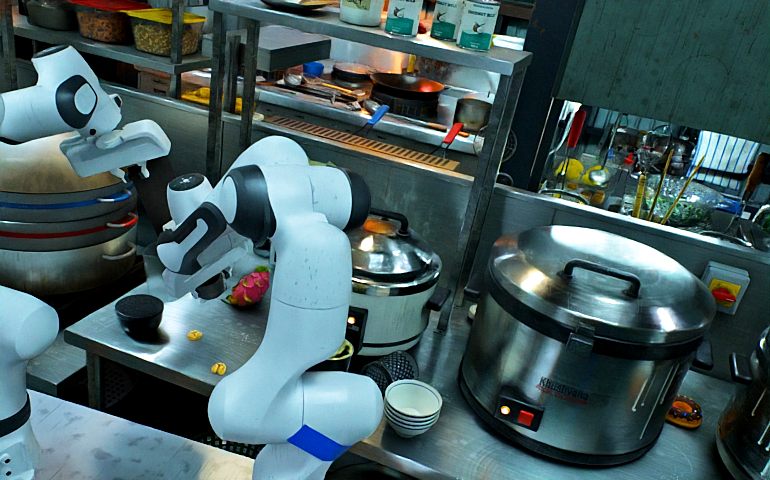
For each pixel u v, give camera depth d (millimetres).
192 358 1529
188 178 1336
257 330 1667
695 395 1710
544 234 1502
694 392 1722
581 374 1289
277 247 945
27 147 1713
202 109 2055
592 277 1332
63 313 1913
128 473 1285
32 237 1724
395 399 1415
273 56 2033
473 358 1481
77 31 2330
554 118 1766
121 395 2287
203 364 1515
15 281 1775
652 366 1280
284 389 956
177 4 2029
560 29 2069
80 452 1314
